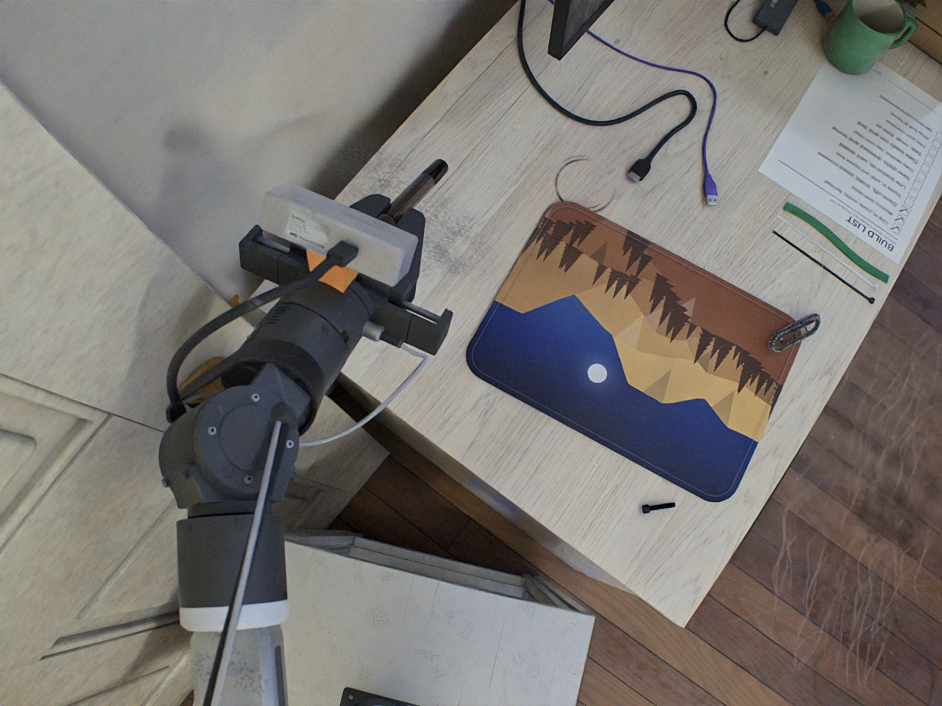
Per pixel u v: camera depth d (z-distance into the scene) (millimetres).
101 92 535
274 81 727
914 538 1464
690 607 734
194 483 349
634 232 836
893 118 879
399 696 743
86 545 566
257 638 344
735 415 781
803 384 792
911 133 874
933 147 869
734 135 869
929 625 1418
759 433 776
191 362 527
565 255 825
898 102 885
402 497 1490
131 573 709
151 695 1145
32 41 446
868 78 894
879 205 847
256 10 630
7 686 590
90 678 785
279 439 363
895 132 874
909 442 1516
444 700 743
